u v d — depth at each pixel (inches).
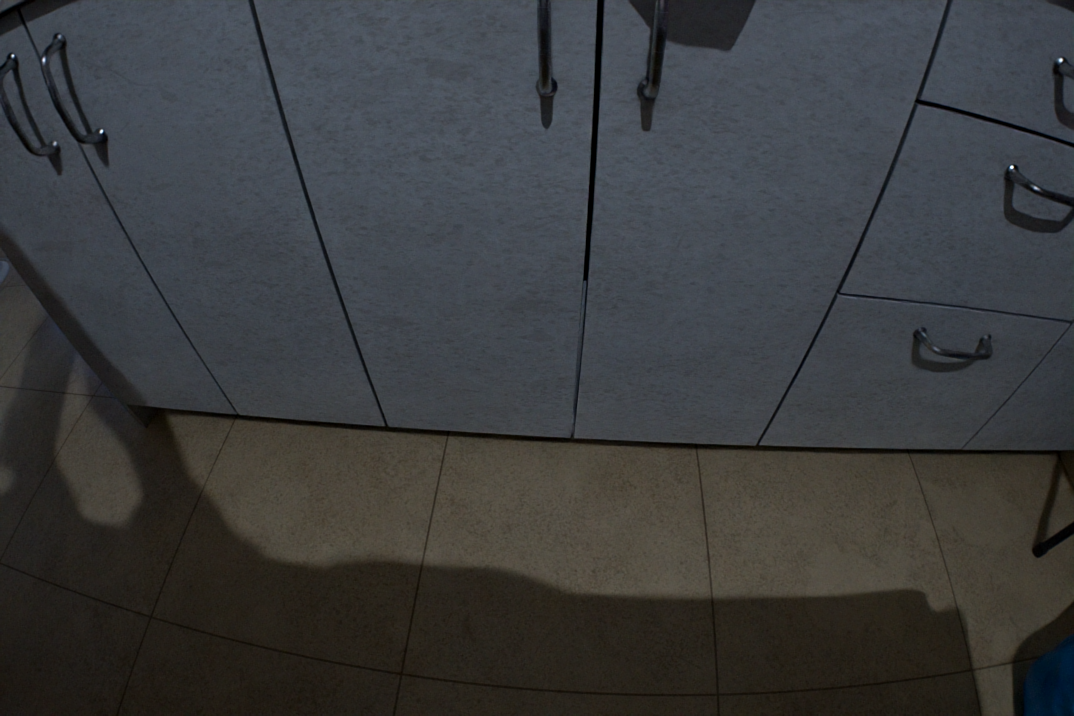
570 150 19.75
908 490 34.04
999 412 28.13
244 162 21.19
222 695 27.36
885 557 30.89
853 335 25.11
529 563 33.07
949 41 13.42
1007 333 23.04
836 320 24.52
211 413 42.52
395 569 33.12
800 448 37.40
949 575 29.23
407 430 40.54
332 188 22.06
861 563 30.88
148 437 41.01
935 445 31.66
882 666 26.15
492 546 33.98
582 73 17.28
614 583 31.83
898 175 18.00
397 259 24.91
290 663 28.94
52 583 31.72
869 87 15.61
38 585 31.51
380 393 33.37
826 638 27.94
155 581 32.34
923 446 31.89
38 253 26.18
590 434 34.41
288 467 38.65
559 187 21.10
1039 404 26.95
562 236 22.98
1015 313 22.20
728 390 29.64
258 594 31.95
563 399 31.87
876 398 28.64
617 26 15.78
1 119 18.93
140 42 16.65
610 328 26.97
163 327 30.56
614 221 22.06
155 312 29.52
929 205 18.66
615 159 19.81
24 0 13.96
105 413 43.06
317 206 22.86
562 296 25.68
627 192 20.89
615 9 15.33
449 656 29.27
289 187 22.14
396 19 16.24
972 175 17.07
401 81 18.11
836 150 17.84
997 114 14.82
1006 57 13.07
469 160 20.55
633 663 28.39
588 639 29.57
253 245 24.90
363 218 23.21
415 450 39.28
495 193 21.65
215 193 22.54
